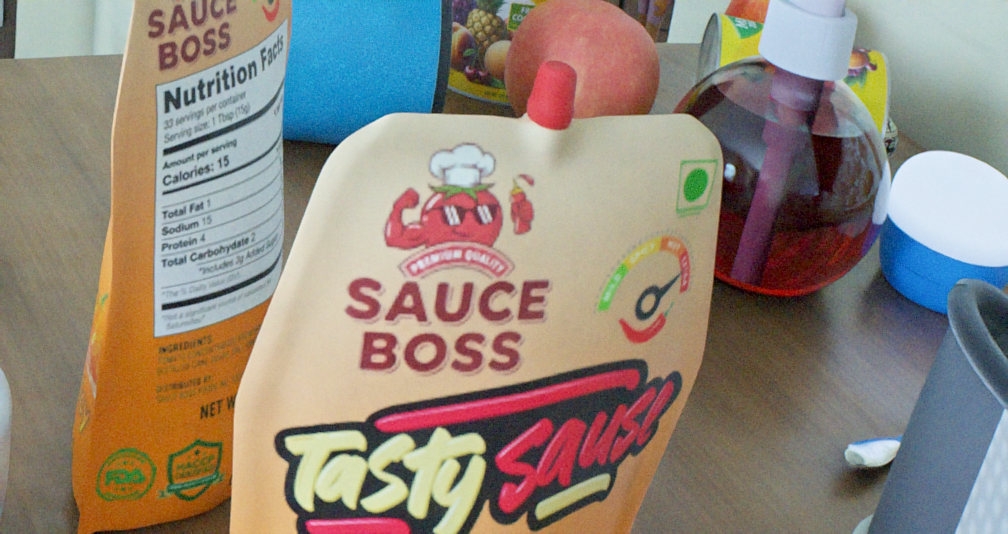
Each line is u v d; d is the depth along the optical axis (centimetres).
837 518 47.0
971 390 36.3
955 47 77.2
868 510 47.4
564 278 27.4
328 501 29.4
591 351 28.3
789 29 56.9
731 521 46.9
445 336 27.6
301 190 67.9
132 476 45.2
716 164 27.7
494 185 26.6
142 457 45.0
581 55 69.4
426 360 27.8
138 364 43.5
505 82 73.9
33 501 47.3
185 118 40.7
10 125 72.7
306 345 28.0
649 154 27.2
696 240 28.5
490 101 78.7
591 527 30.6
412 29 66.2
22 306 57.8
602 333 28.2
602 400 29.0
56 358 54.7
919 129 81.2
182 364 43.9
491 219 26.7
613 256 27.5
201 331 43.8
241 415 28.9
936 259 59.0
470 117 26.4
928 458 38.0
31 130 72.3
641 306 28.3
